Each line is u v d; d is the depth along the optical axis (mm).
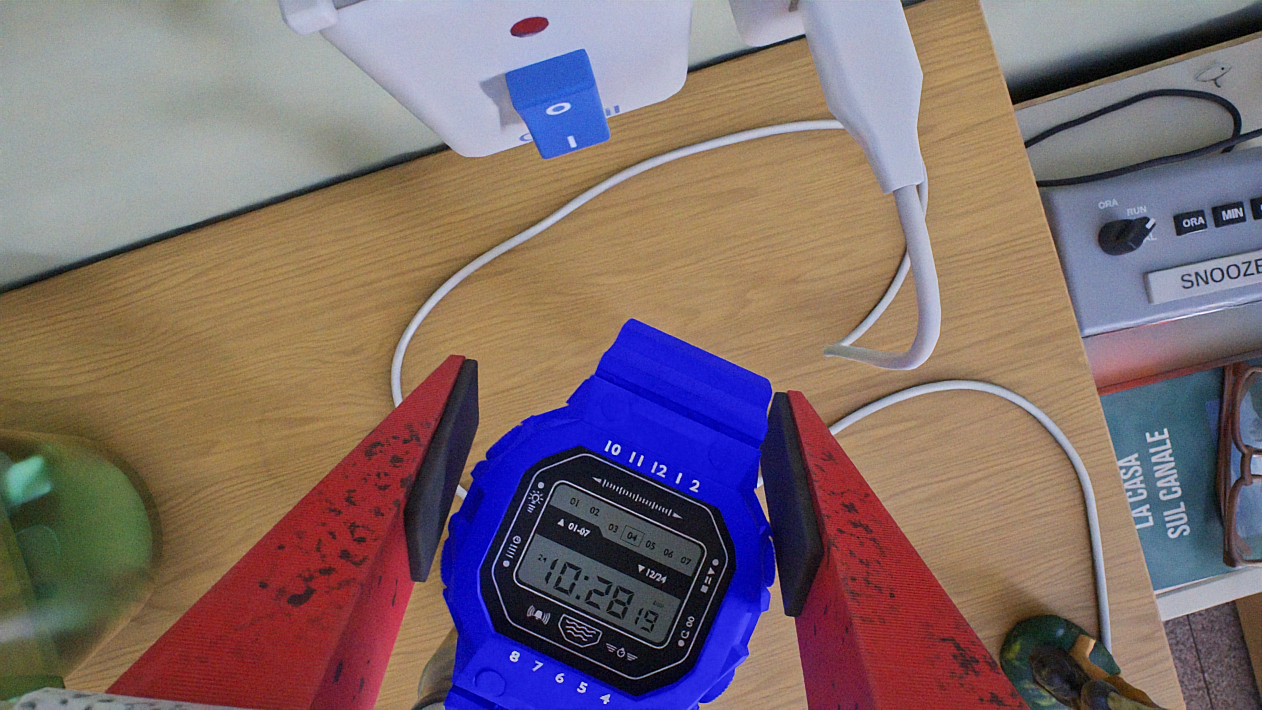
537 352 280
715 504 94
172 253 285
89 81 168
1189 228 411
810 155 275
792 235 276
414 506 83
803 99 275
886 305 272
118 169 218
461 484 282
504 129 128
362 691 74
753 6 111
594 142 123
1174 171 417
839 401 276
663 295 278
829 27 103
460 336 281
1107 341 478
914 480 276
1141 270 416
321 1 75
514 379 281
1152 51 529
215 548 286
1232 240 414
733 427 99
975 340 274
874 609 75
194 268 284
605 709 91
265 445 284
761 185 276
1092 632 274
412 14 82
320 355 283
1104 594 271
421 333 282
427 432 92
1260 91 473
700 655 92
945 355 275
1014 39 381
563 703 92
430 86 101
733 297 277
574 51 104
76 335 286
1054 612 275
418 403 97
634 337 104
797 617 93
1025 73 476
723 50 274
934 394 275
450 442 96
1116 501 273
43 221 239
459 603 92
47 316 287
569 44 101
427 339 281
